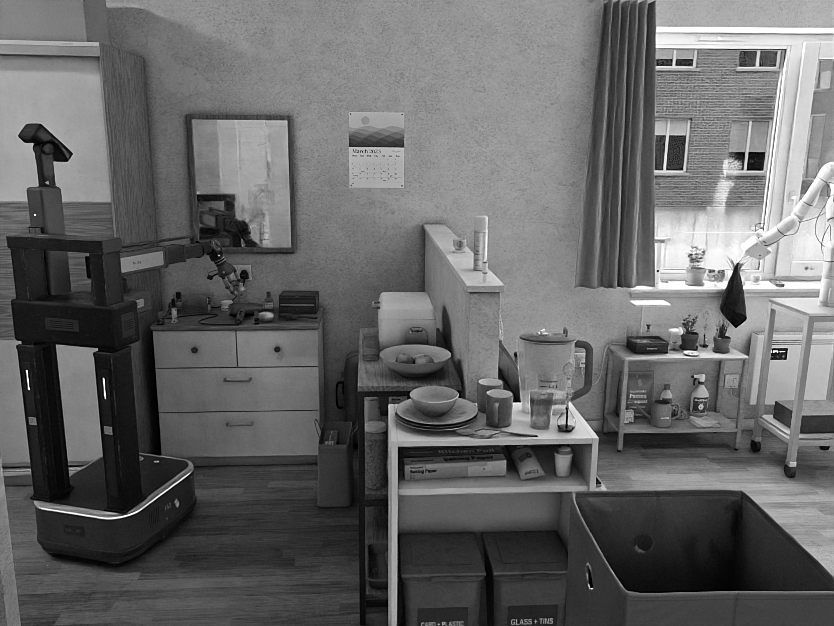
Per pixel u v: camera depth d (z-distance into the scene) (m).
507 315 4.313
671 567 1.189
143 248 3.240
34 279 2.902
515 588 2.287
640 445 4.305
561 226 4.214
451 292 2.885
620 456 4.150
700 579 1.195
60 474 3.100
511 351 4.365
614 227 4.059
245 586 2.907
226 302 4.083
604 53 3.921
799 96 4.316
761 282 4.511
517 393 2.681
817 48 4.261
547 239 4.226
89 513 2.966
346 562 3.076
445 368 2.673
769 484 3.830
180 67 3.897
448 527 2.524
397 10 3.900
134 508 2.998
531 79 4.021
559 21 3.963
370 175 4.082
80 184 3.455
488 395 2.219
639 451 4.221
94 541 2.989
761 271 4.567
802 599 0.907
